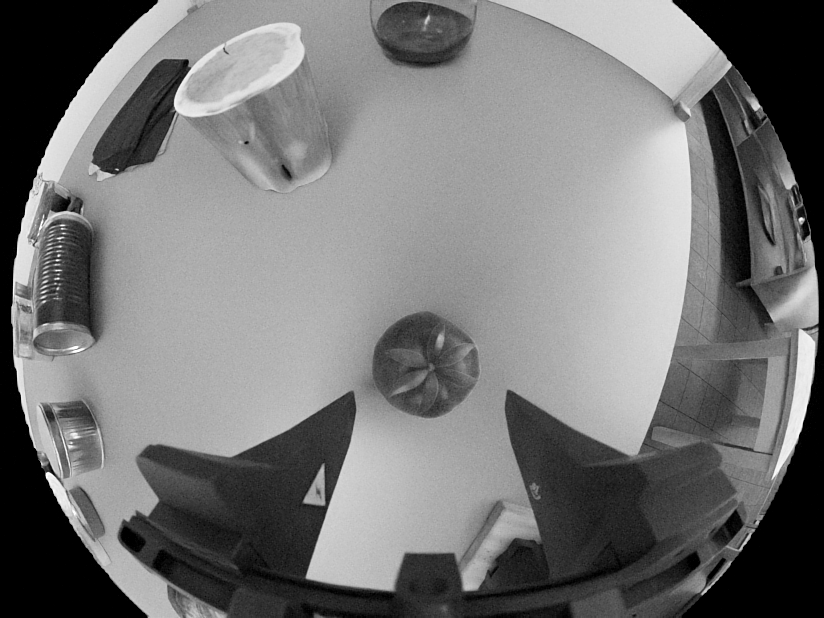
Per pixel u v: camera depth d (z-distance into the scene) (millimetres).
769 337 1067
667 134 219
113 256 190
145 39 200
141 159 196
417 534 173
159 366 181
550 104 214
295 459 73
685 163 215
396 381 143
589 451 68
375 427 182
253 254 193
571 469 66
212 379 182
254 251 193
